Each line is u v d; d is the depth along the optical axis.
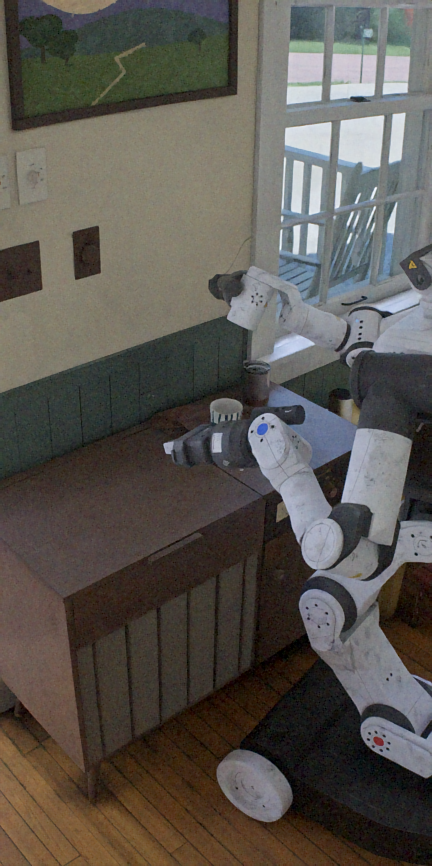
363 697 1.943
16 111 1.617
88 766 1.936
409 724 1.874
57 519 1.854
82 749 1.893
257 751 1.994
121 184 1.884
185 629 1.966
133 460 2.059
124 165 1.867
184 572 1.868
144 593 1.806
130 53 1.740
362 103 2.370
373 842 1.869
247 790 2.016
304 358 2.557
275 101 2.054
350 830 1.901
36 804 2.049
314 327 1.747
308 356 2.567
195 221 2.076
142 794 2.088
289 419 1.499
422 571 2.523
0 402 1.904
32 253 1.801
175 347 2.199
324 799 1.911
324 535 1.285
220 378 2.373
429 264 1.405
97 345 2.034
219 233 2.145
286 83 2.052
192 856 1.932
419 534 1.603
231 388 2.375
